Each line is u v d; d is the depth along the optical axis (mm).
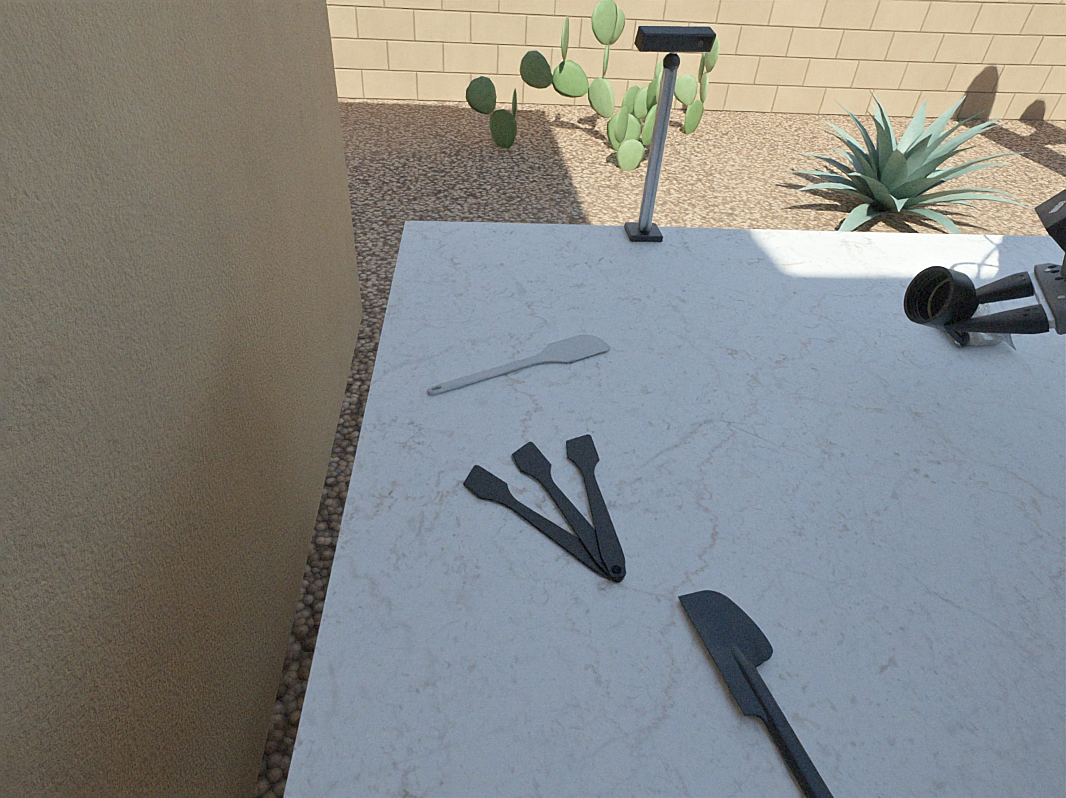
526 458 697
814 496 678
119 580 714
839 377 855
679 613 558
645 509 652
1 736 537
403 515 630
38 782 583
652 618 553
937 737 485
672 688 504
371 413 749
